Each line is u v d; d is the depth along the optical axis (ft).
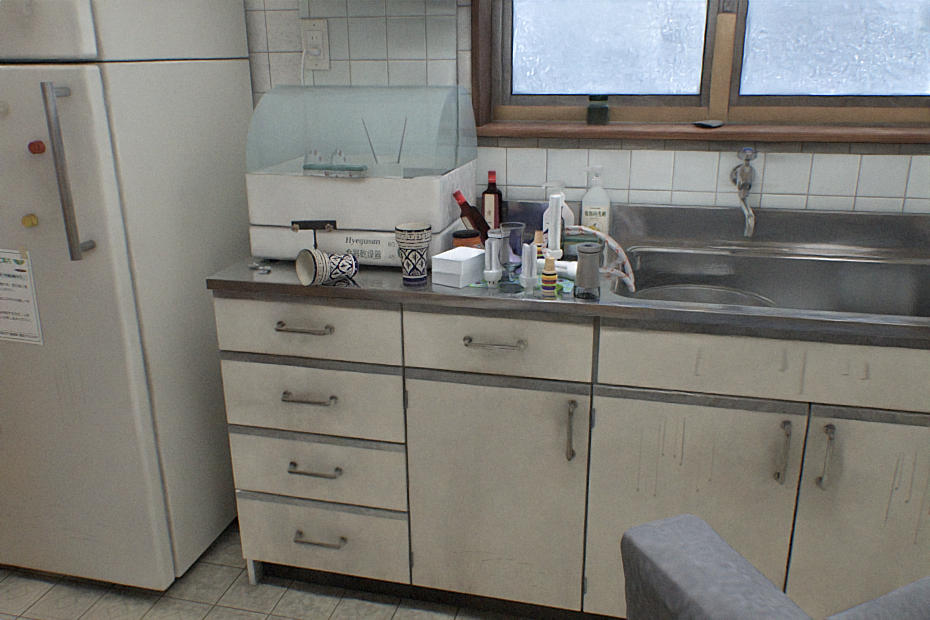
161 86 5.958
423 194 5.705
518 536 5.874
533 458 5.639
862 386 4.916
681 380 5.191
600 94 6.887
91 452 6.178
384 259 5.939
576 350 5.305
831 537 5.272
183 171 6.305
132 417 5.968
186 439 6.608
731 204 6.554
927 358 4.769
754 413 5.137
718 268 6.478
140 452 6.061
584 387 5.369
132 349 5.838
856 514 5.180
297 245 6.083
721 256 6.445
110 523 6.365
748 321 4.923
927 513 5.062
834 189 6.325
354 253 5.985
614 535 5.671
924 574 5.193
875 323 4.741
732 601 1.901
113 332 5.764
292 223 5.809
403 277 5.650
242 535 6.531
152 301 6.031
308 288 5.615
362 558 6.297
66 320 5.836
